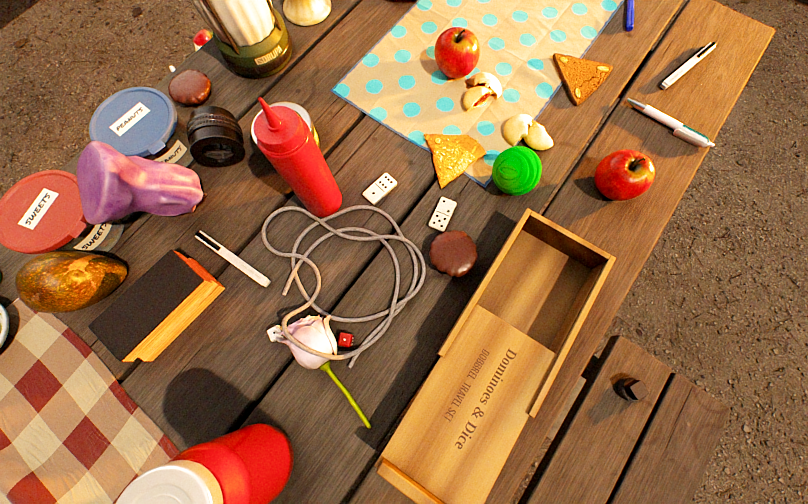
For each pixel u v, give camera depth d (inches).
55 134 55.69
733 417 43.34
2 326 16.84
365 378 17.01
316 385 16.93
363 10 23.83
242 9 18.19
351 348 17.42
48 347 17.48
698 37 23.00
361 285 18.34
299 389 16.88
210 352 17.40
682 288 48.02
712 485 41.25
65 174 17.28
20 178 53.45
